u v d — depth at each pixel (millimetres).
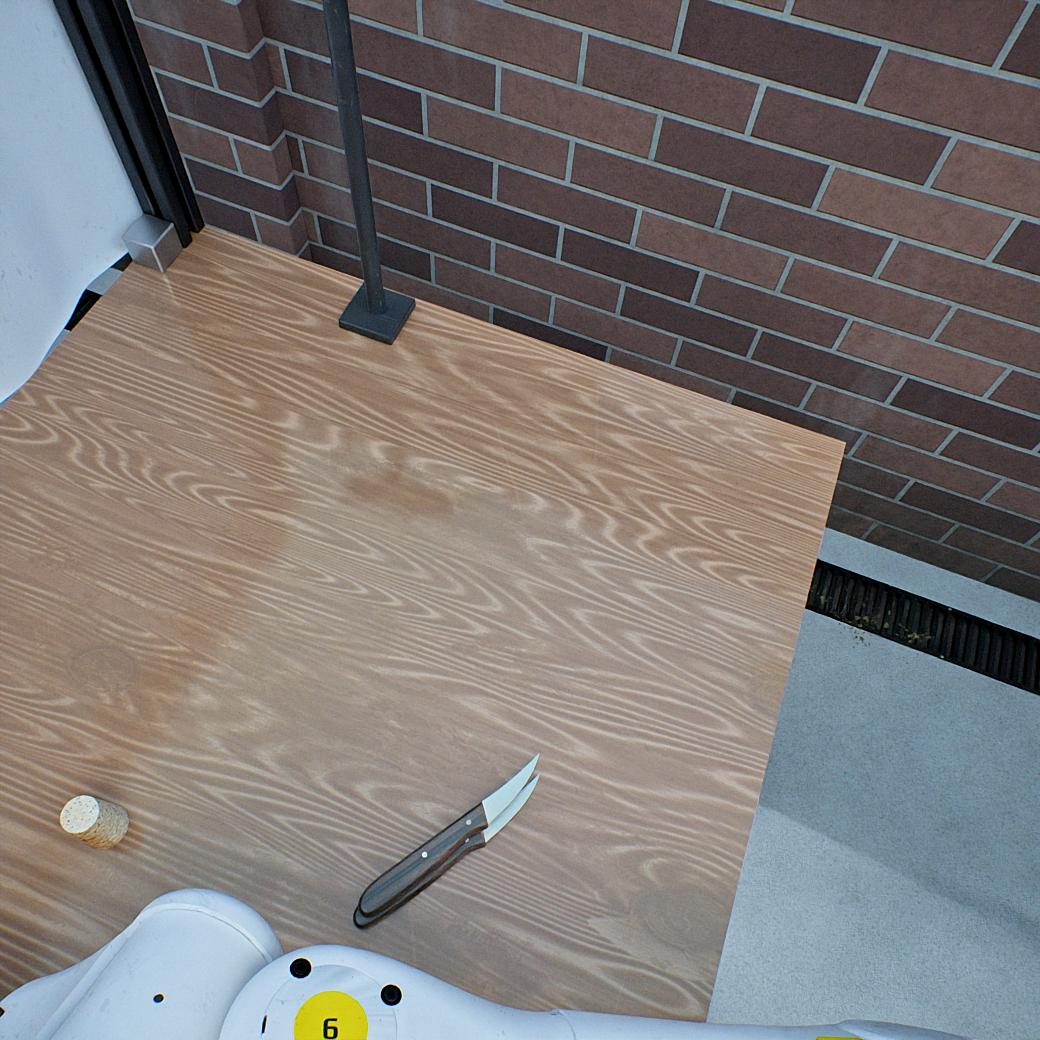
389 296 904
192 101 1357
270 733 686
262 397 846
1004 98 955
